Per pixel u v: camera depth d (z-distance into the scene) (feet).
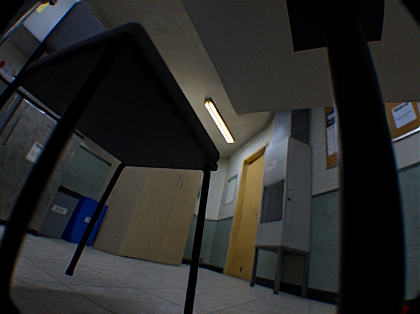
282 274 7.441
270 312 2.882
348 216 0.734
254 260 7.342
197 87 11.279
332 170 6.949
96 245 7.276
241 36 1.863
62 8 5.870
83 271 2.605
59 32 1.789
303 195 7.301
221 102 11.935
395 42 1.525
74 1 6.205
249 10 1.638
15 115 4.277
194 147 1.801
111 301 1.710
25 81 1.413
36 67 1.294
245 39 1.881
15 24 2.246
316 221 6.863
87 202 6.892
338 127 0.939
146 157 2.228
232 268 11.749
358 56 0.994
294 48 1.829
